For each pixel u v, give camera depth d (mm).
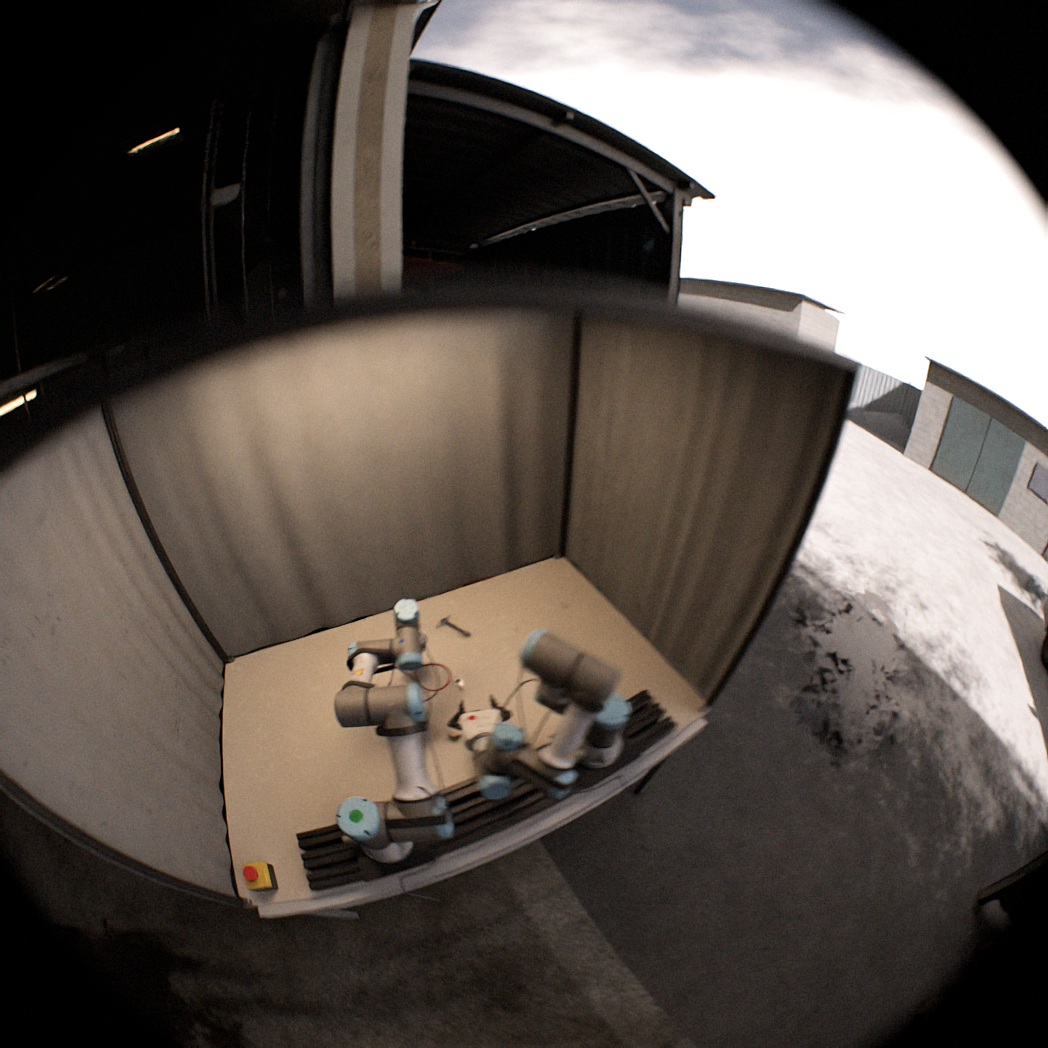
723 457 806
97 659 392
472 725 819
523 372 1132
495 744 650
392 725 619
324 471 978
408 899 1038
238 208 841
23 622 196
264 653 1119
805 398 571
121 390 93
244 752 803
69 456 369
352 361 866
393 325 863
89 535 446
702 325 240
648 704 1028
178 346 102
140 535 680
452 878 1143
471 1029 562
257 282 928
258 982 498
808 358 534
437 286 152
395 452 1065
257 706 942
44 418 65
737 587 861
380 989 663
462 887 1113
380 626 1275
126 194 1773
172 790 473
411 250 2636
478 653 1201
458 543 1360
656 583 1147
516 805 764
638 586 1232
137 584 627
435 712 1013
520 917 1013
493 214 2801
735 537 842
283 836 635
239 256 4137
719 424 783
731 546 860
